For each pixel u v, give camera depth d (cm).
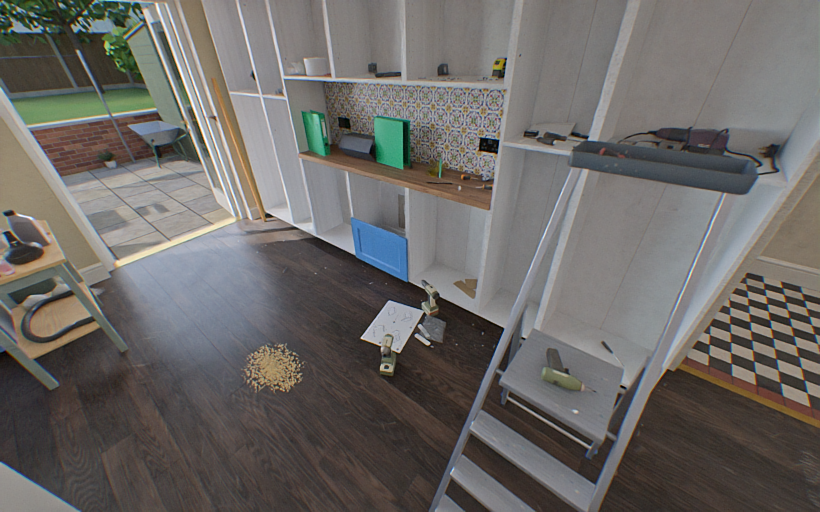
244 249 317.1
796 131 112.3
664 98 134.9
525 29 132.1
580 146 82.7
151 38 479.0
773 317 217.4
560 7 143.5
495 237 191.6
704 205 142.0
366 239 261.9
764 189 118.9
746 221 123.2
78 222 266.1
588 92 150.9
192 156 590.3
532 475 92.4
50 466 153.9
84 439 164.3
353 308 239.7
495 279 221.5
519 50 134.3
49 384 188.0
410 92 215.7
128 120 578.3
